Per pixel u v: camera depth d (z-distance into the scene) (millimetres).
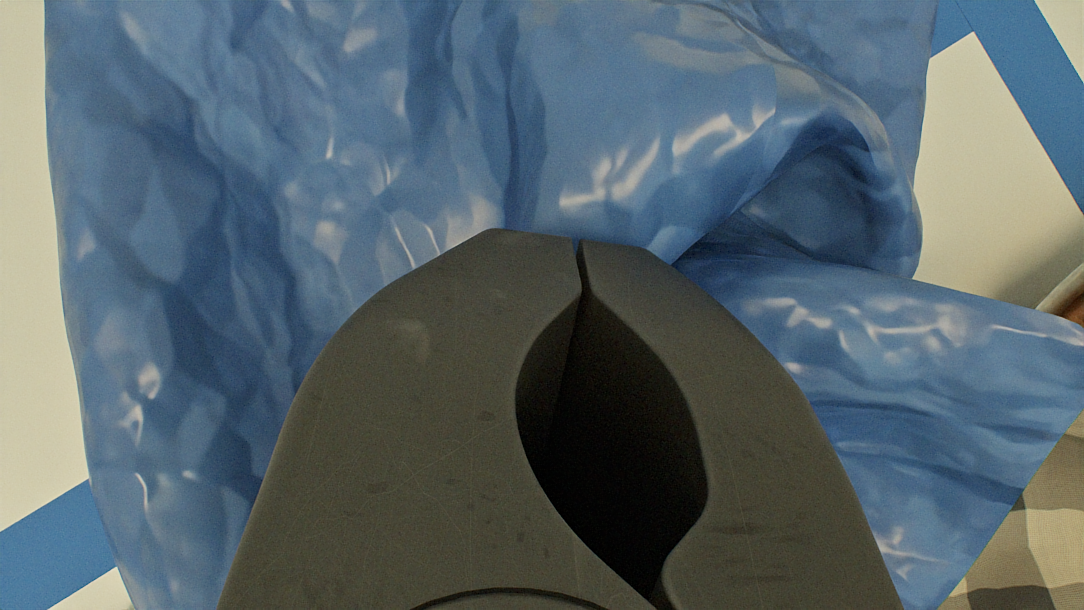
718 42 159
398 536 74
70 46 165
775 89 149
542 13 168
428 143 189
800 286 149
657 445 105
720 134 147
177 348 158
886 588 77
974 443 150
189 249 166
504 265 124
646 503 109
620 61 155
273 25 187
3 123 184
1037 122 219
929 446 157
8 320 182
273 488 76
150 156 165
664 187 148
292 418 84
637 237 151
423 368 94
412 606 68
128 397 152
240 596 67
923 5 207
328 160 190
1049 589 174
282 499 75
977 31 218
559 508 142
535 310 110
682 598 73
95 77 164
